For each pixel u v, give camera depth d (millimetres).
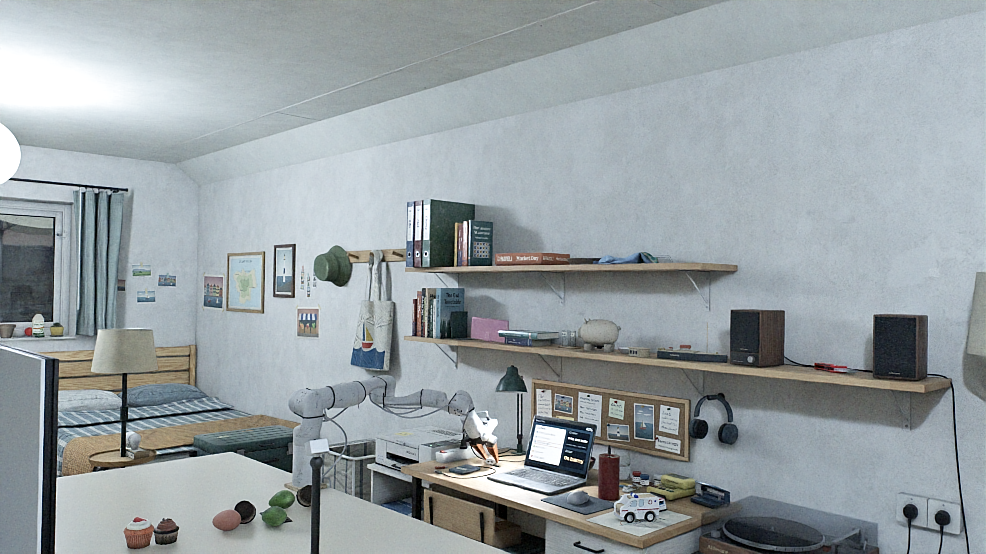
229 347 5760
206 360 6070
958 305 2180
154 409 5235
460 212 3654
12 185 5347
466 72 3401
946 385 2149
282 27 2846
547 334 3186
